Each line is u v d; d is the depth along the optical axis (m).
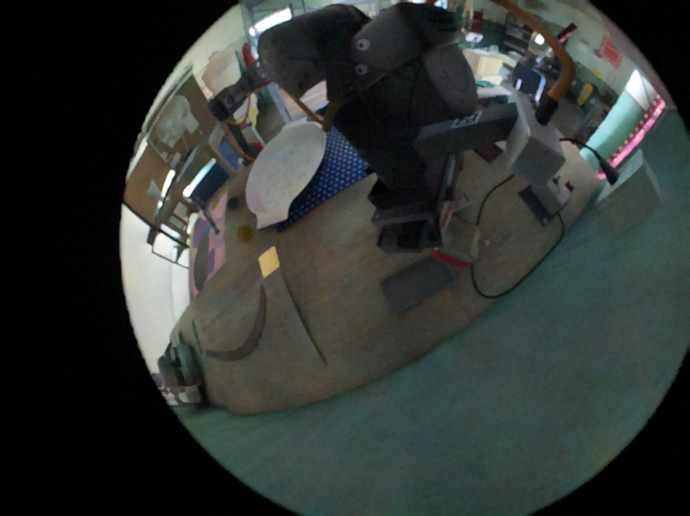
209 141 0.598
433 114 0.079
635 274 0.058
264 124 1.869
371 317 0.281
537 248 0.326
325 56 0.055
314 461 0.051
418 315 0.284
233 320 0.253
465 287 0.300
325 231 0.330
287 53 0.051
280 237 0.324
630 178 0.077
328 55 0.052
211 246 0.307
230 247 0.312
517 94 0.090
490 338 0.179
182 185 0.569
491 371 0.115
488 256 0.319
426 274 0.305
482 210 0.351
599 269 0.112
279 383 0.221
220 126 0.771
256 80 0.091
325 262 0.310
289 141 0.411
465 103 0.078
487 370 0.120
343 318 0.278
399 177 0.145
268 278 0.289
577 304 0.105
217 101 0.132
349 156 0.396
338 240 0.325
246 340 0.239
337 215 0.342
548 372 0.069
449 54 0.062
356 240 0.325
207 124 0.631
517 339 0.136
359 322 0.277
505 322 0.193
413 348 0.265
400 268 0.310
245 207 0.351
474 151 0.405
